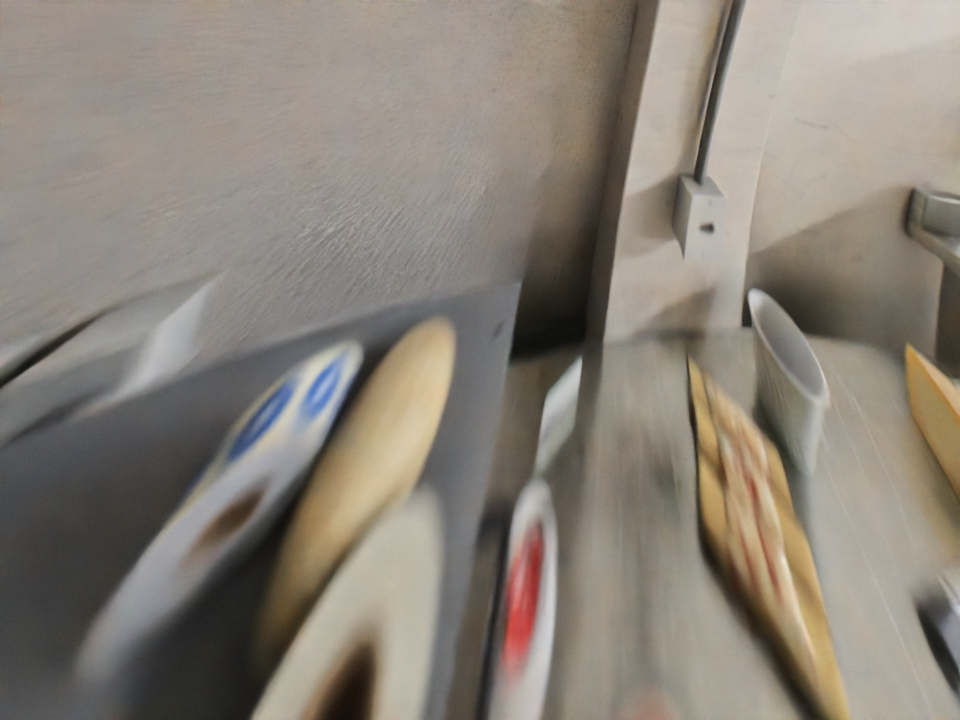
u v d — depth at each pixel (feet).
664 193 1.590
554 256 1.909
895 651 1.361
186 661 0.832
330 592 0.779
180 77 1.341
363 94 1.470
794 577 1.330
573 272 1.962
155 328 1.394
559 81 1.677
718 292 1.776
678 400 1.553
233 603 0.858
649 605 1.258
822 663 1.248
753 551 1.306
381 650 0.747
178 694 0.816
